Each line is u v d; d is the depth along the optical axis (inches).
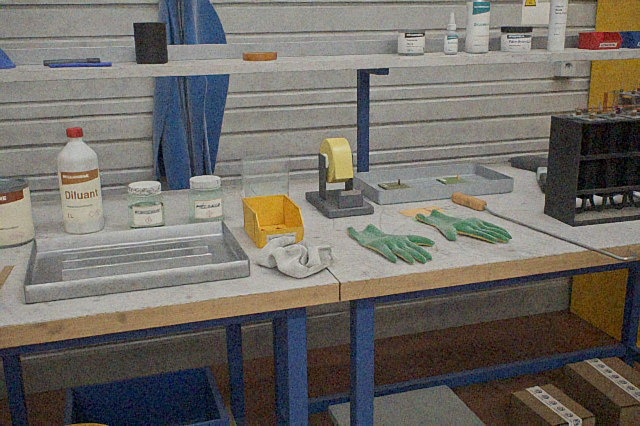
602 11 113.44
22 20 90.30
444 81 110.56
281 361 85.70
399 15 105.56
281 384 86.51
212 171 102.75
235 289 51.29
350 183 72.26
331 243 61.12
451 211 70.33
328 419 95.70
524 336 119.19
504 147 116.92
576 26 115.58
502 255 57.70
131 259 55.86
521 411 91.83
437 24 107.78
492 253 58.20
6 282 53.10
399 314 118.91
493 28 111.13
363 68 74.47
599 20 114.29
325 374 107.50
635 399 88.57
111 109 96.38
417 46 78.74
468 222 63.15
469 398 100.46
